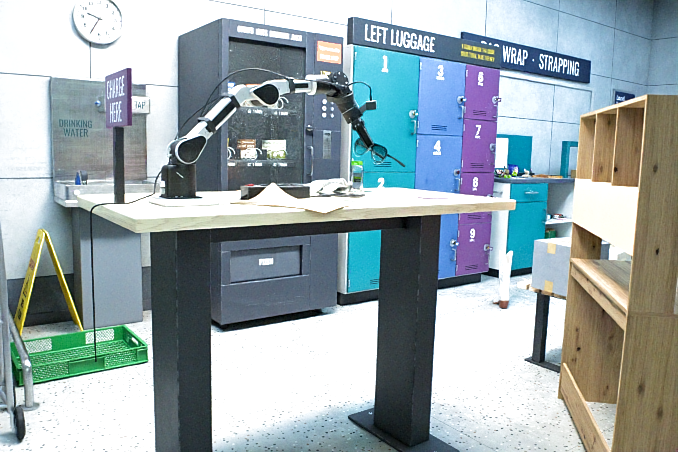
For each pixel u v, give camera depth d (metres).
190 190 1.490
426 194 2.104
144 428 2.193
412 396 2.063
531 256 5.206
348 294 4.084
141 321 3.537
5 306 1.986
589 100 6.610
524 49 5.734
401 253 2.072
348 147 3.862
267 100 1.568
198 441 1.570
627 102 1.741
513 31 5.662
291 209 1.444
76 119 3.348
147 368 2.796
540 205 5.196
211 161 3.331
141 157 3.603
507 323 3.725
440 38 4.226
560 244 2.666
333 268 3.777
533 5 5.803
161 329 1.601
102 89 3.414
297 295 3.633
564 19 6.145
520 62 5.718
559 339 3.417
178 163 1.468
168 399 1.587
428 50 4.168
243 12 3.947
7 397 2.044
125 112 1.369
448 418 2.357
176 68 3.718
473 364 2.979
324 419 2.322
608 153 2.133
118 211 1.314
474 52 4.459
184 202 1.444
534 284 2.802
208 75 3.307
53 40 3.266
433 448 2.082
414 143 4.181
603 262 2.397
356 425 2.278
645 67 7.312
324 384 2.675
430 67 4.186
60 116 3.294
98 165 3.454
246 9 3.957
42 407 2.330
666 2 7.131
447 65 4.287
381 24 3.885
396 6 4.742
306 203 1.561
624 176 1.863
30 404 2.309
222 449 2.061
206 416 1.576
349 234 3.926
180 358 1.511
